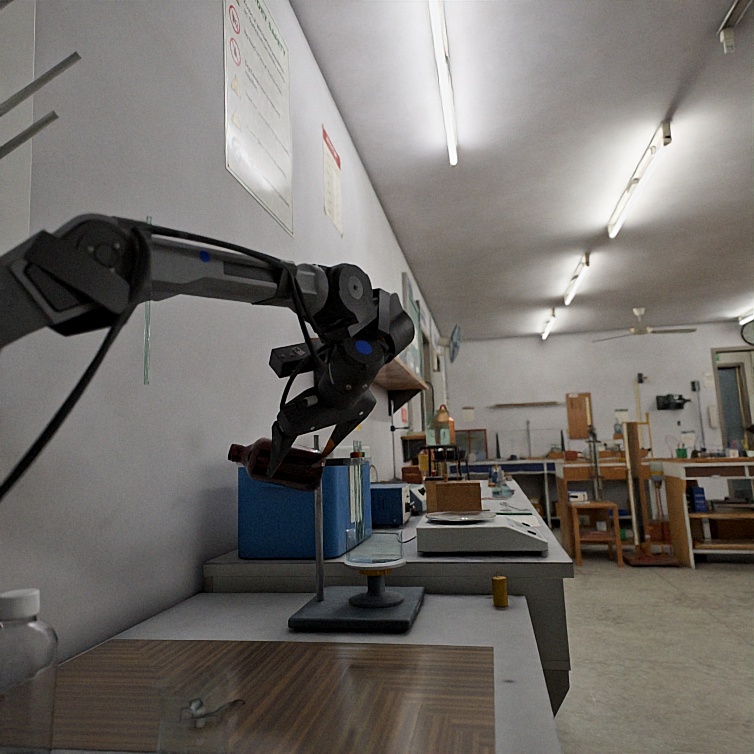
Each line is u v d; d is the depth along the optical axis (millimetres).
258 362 1425
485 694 573
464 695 572
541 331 7370
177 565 1013
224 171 1305
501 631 766
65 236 391
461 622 810
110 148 904
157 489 967
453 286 5176
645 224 3895
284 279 555
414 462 4030
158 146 1041
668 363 7271
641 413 7253
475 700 560
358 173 2815
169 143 1079
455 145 2775
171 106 1096
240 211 1378
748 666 2557
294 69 1886
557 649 937
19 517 689
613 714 2133
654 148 2868
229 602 972
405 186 3188
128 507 889
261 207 1514
